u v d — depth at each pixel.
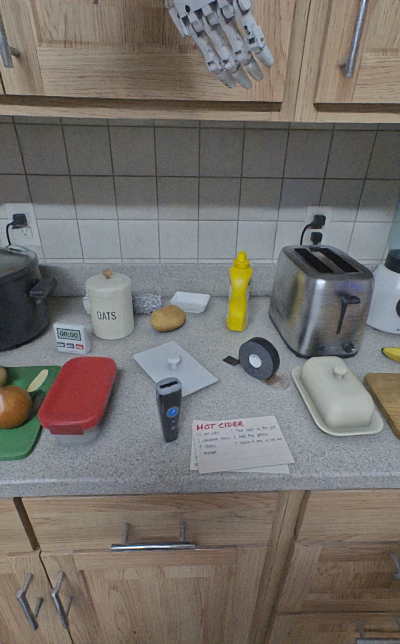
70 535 0.614
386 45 0.521
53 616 0.767
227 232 0.973
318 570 0.725
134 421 0.617
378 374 0.713
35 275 0.788
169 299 1.030
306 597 0.771
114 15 0.490
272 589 0.786
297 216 0.957
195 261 1.014
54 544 0.626
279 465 0.542
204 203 0.931
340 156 0.884
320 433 0.600
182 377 0.705
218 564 0.684
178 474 0.527
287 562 0.711
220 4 0.337
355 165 0.896
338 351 0.768
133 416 0.628
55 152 0.857
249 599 0.763
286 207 0.944
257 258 1.016
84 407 0.555
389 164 0.898
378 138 0.867
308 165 0.892
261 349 0.682
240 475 0.528
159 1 0.482
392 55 0.522
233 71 0.404
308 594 0.776
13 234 0.950
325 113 0.572
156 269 1.000
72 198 0.913
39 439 0.579
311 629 0.861
